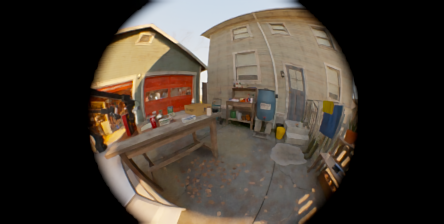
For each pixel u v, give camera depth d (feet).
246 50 6.390
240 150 4.464
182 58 7.055
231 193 1.579
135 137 0.743
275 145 4.299
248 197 1.236
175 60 6.306
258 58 6.045
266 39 3.838
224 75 9.494
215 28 5.922
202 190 1.658
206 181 2.191
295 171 1.407
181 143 4.906
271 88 6.510
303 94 3.977
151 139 1.043
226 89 9.909
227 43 7.392
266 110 5.631
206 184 2.027
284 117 6.165
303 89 3.802
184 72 8.227
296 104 4.964
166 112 7.704
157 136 1.213
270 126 5.890
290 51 2.880
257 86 7.446
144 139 0.870
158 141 1.347
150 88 4.909
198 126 2.632
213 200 1.206
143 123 1.736
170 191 1.018
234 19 3.193
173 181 1.646
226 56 8.367
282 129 5.235
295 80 4.351
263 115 5.909
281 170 2.042
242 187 1.834
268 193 1.103
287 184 1.021
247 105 6.991
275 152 3.592
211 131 3.410
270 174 2.122
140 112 4.004
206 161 3.523
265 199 0.864
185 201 0.847
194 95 10.758
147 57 2.448
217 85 10.593
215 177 2.487
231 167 3.127
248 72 7.892
